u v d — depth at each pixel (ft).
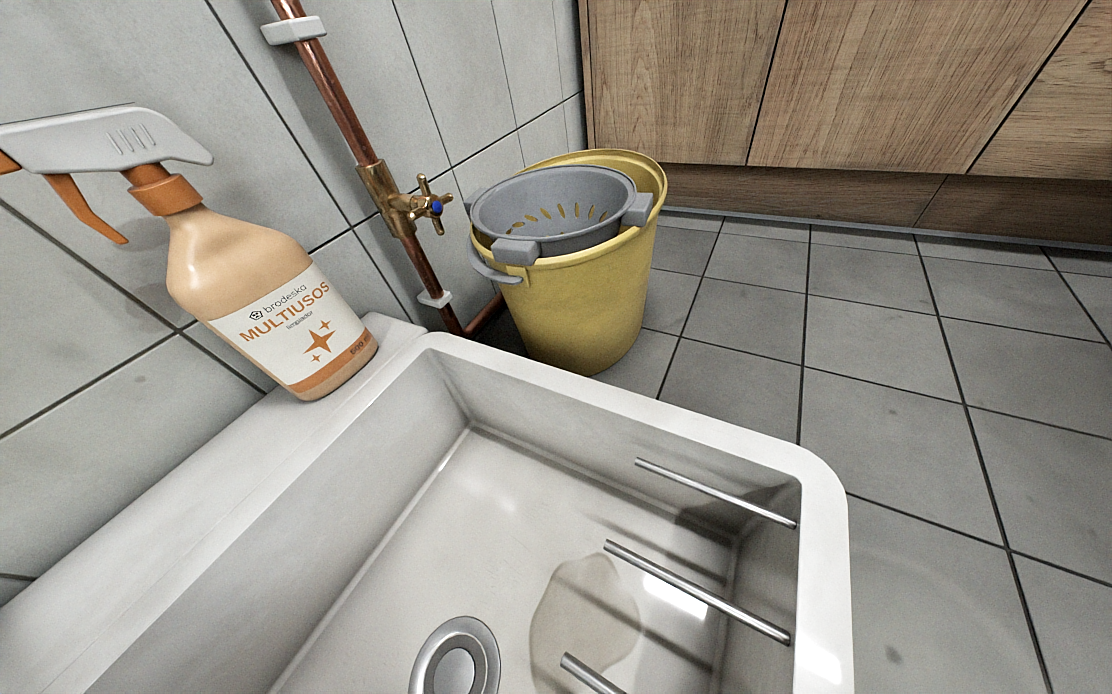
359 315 1.525
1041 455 1.377
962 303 1.973
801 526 0.758
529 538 1.311
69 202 0.685
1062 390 1.549
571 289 1.399
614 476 1.374
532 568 1.241
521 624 1.134
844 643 0.622
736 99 2.243
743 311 2.150
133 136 0.717
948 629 1.070
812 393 1.695
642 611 1.118
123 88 0.831
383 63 1.344
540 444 1.513
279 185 1.150
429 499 1.466
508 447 1.590
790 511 0.840
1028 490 1.299
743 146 2.407
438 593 1.224
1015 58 1.659
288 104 1.117
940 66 1.777
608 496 1.382
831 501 0.783
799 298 2.167
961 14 1.641
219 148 1.002
